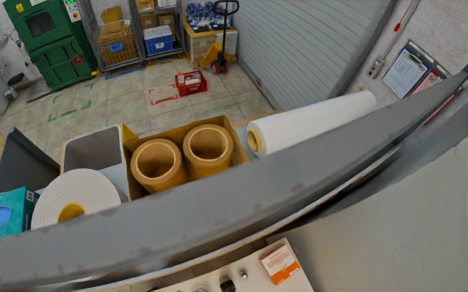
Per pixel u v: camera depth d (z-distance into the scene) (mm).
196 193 62
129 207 56
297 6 1517
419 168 319
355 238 563
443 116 764
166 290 772
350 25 1122
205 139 434
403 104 106
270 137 417
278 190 64
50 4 1491
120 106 2395
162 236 52
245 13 2385
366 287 521
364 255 526
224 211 59
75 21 2033
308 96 1856
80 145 727
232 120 2398
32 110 2238
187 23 2792
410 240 350
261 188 64
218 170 377
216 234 63
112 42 2371
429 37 698
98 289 246
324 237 748
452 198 241
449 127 425
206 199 61
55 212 297
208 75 2888
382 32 986
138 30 2349
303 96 1929
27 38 1604
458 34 525
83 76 2549
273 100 2513
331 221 682
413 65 854
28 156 568
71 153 697
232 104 2560
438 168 271
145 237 52
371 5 901
